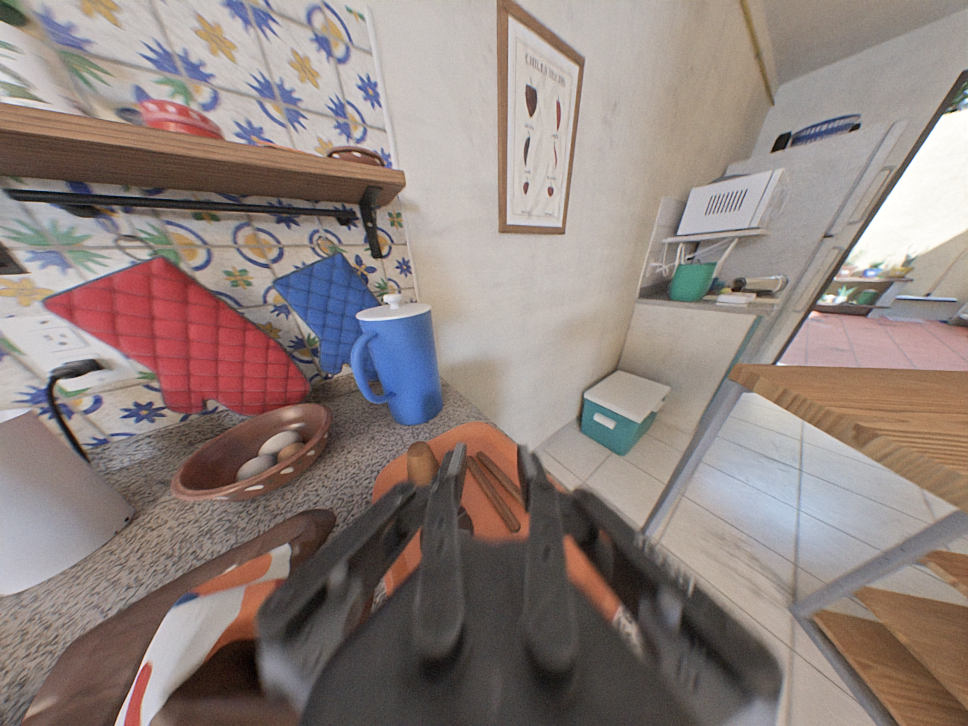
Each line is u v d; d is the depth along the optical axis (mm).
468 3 439
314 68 351
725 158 1581
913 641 523
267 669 54
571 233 864
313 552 213
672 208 1330
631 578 69
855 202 1260
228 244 360
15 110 181
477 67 486
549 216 742
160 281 287
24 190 235
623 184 957
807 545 887
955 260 2874
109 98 267
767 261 1566
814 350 2450
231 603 135
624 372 1592
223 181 299
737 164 1550
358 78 383
